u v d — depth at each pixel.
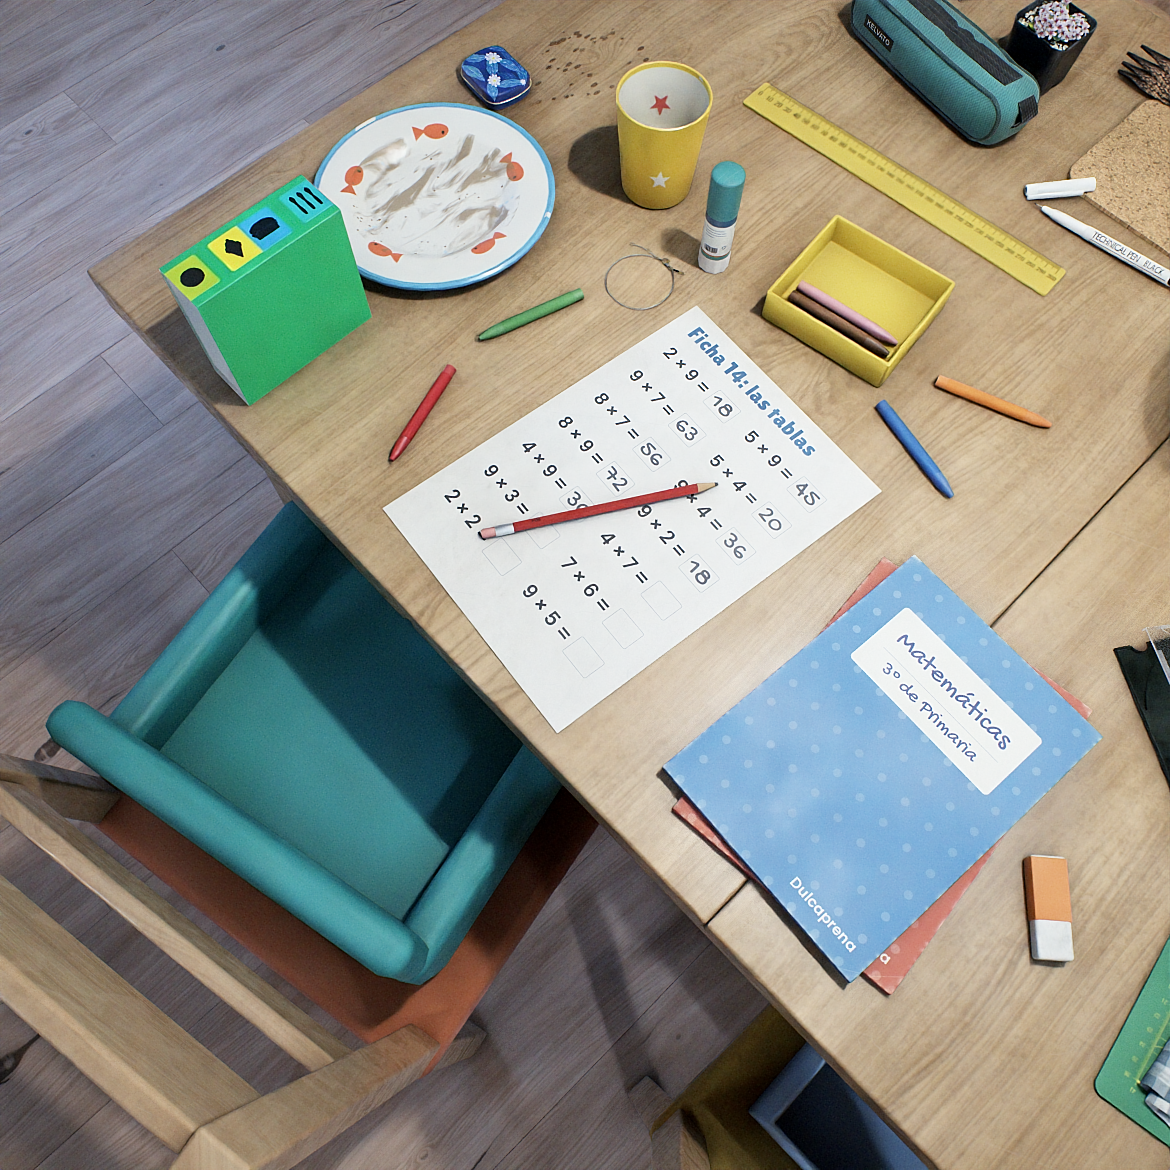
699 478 0.745
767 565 0.718
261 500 1.583
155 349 0.811
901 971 0.608
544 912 1.345
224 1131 0.458
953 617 0.691
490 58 0.890
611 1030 1.289
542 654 0.692
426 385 0.777
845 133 0.875
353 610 0.910
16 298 1.736
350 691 0.881
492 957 0.878
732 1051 0.853
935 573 0.717
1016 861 0.639
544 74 0.906
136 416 1.643
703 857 0.641
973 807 0.641
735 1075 0.840
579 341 0.793
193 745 0.862
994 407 0.764
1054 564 0.719
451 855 0.784
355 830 0.834
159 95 1.923
